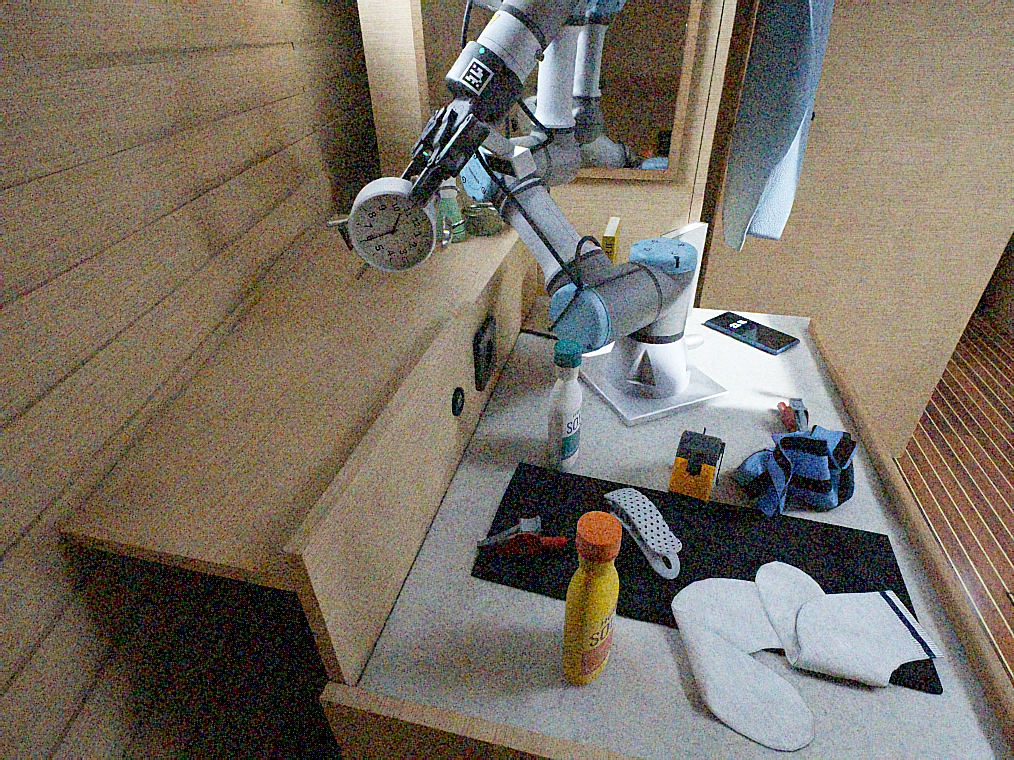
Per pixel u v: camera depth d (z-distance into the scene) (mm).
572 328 670
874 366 1650
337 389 578
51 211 442
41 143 438
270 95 890
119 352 501
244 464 480
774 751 414
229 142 736
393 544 513
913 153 1330
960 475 1757
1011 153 1306
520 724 434
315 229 1028
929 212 1398
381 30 941
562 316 676
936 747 414
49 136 446
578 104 918
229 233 714
